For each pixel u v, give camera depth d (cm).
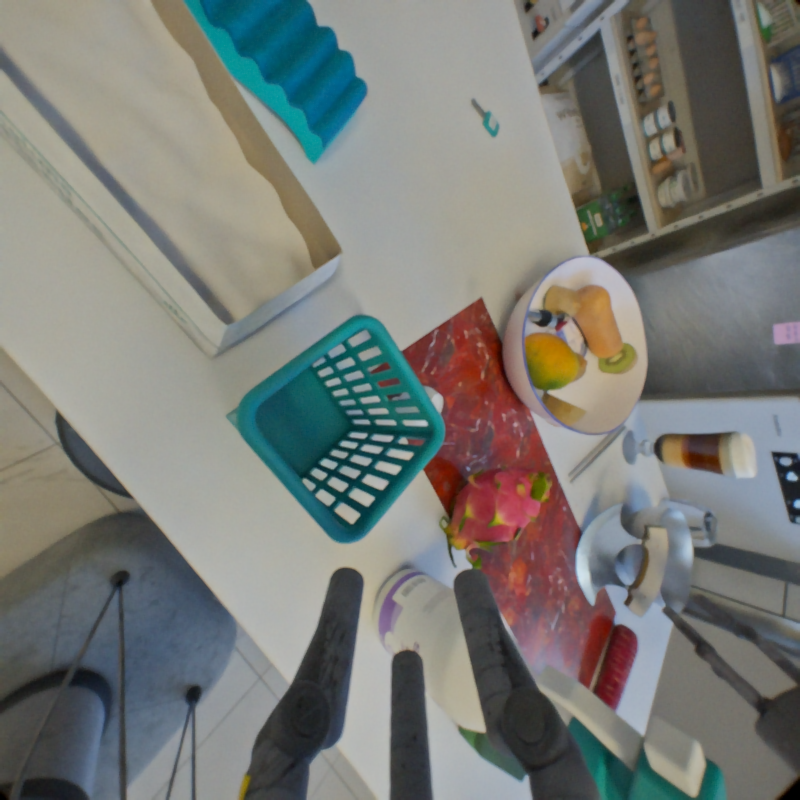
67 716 53.3
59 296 21.5
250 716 92.6
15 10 18.4
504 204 49.0
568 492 53.8
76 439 42.9
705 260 127.7
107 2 20.3
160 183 22.5
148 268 20.1
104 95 20.8
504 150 49.8
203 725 86.6
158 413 23.9
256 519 27.1
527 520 34.1
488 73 48.6
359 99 31.8
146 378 23.6
